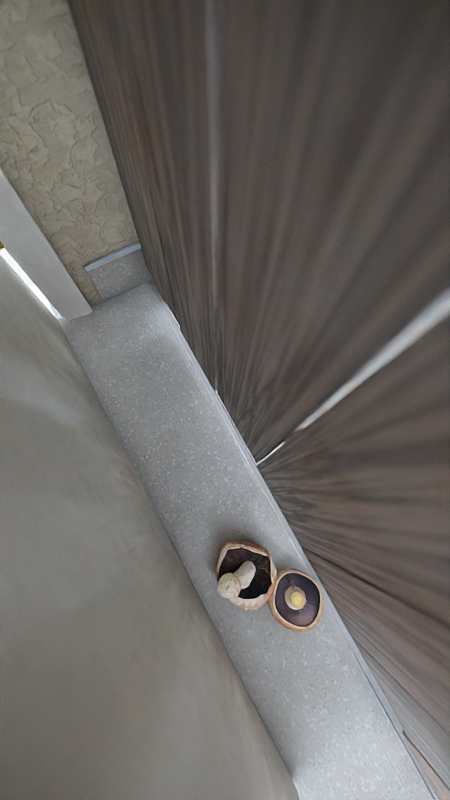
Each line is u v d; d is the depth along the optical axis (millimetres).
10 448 227
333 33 100
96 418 541
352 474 234
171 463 635
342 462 240
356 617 438
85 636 194
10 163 423
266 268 210
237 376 420
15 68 351
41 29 336
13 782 111
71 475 306
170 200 323
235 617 569
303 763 517
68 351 620
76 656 177
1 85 357
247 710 466
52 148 431
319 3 99
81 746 147
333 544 371
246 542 548
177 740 232
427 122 88
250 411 446
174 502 617
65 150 440
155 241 485
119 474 487
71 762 138
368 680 547
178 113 217
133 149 359
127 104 306
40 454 267
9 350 326
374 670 501
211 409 664
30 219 482
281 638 561
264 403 364
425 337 120
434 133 88
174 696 265
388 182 106
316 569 542
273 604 549
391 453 176
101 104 395
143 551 396
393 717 535
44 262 556
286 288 199
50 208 497
